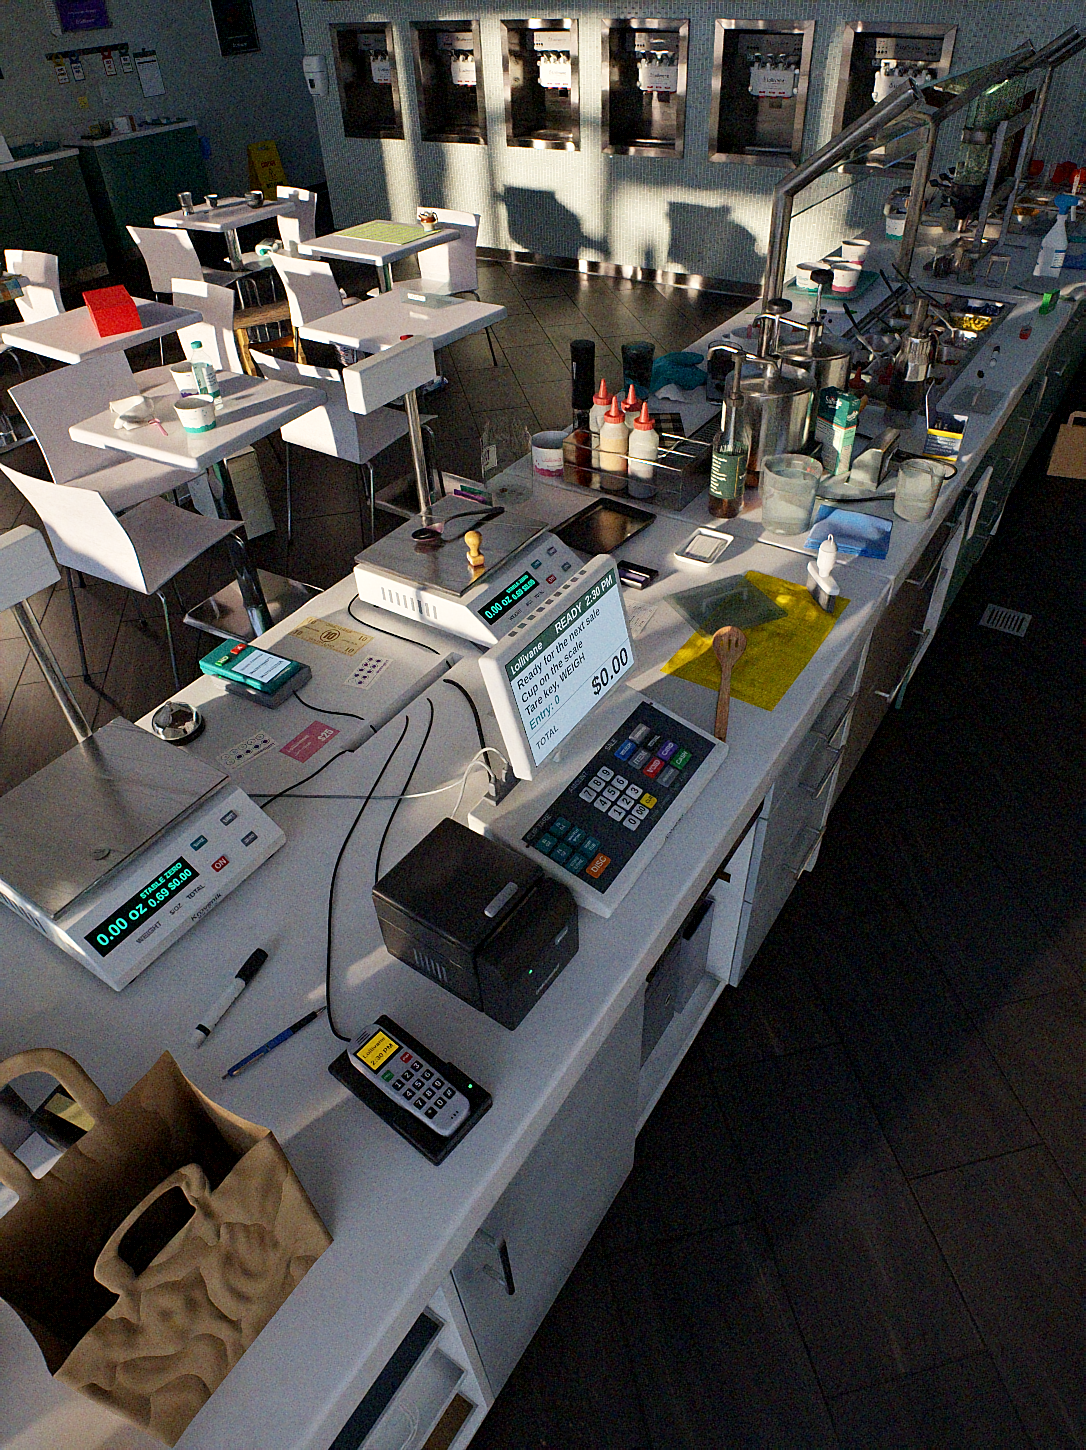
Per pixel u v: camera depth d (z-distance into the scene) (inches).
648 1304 62.78
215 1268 28.49
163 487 122.74
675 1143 71.38
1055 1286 62.27
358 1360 31.71
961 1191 67.57
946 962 82.81
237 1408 30.61
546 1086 39.34
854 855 92.79
